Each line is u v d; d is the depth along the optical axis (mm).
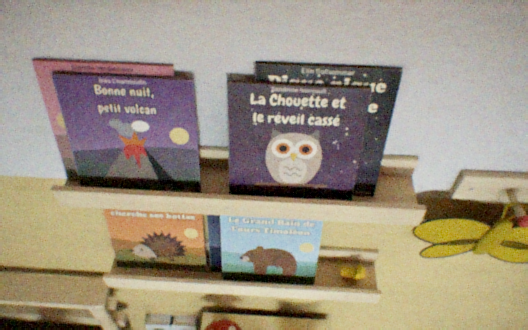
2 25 651
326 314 1406
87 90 700
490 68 655
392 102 690
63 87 700
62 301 1206
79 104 715
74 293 1219
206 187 822
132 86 692
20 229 1110
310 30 625
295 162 754
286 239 982
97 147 762
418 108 724
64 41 666
